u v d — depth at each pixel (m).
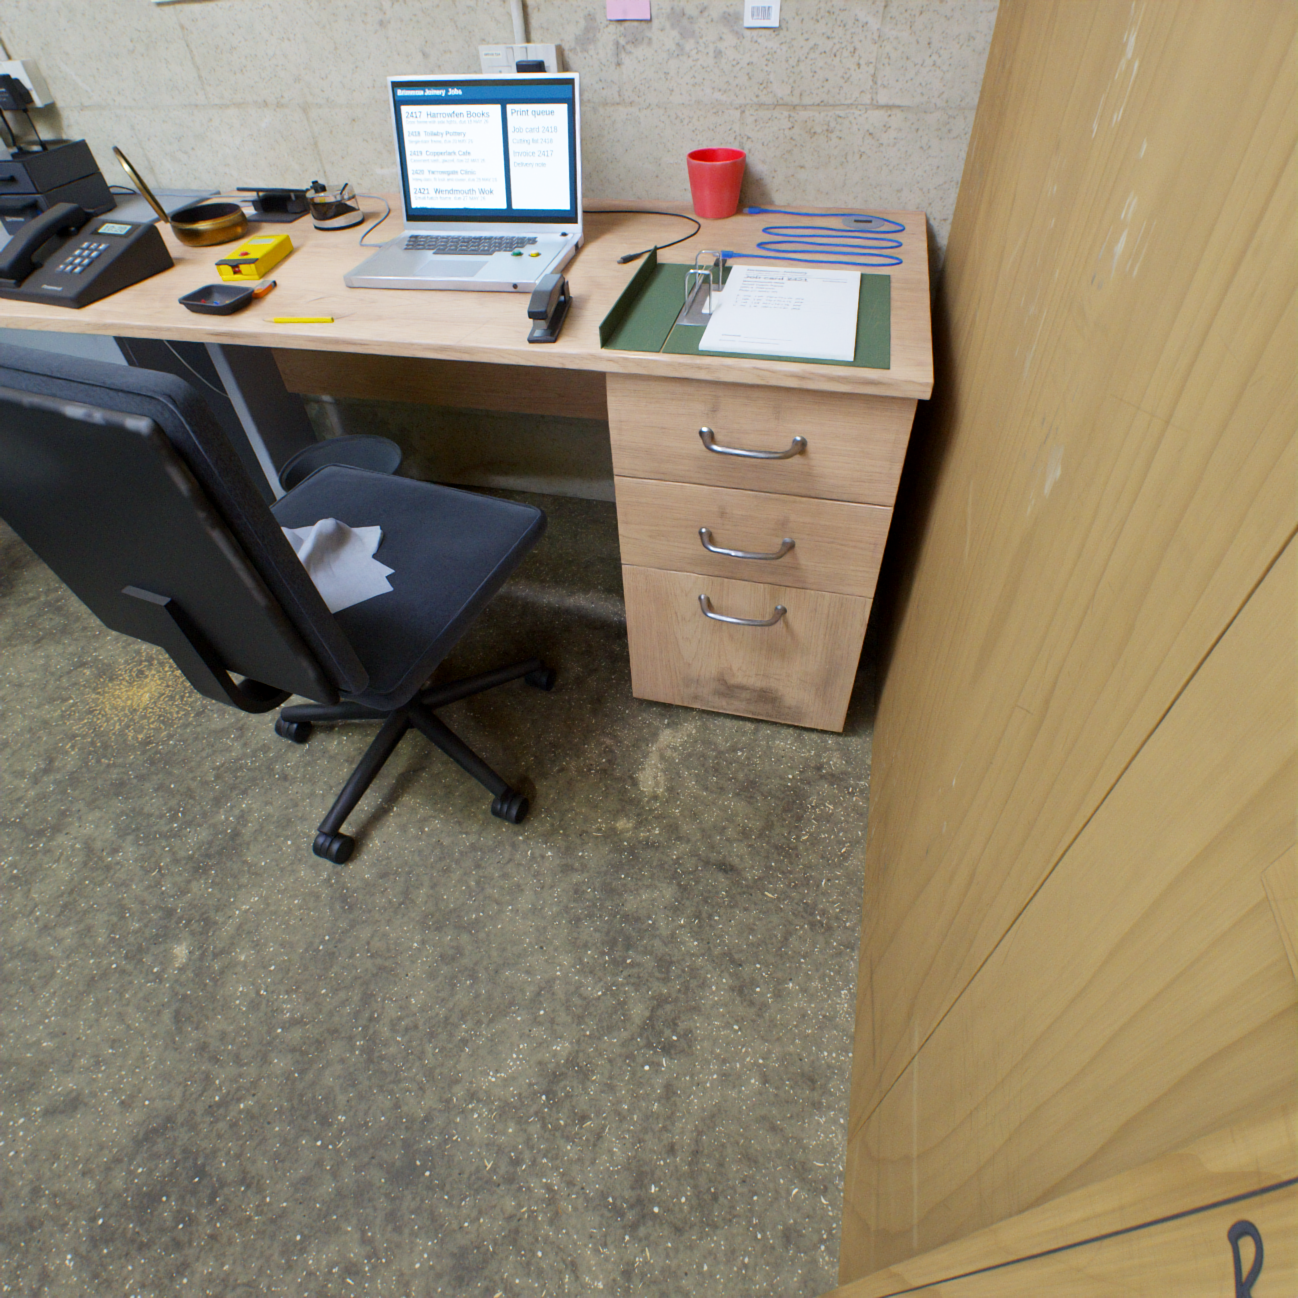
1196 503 0.312
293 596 0.766
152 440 0.593
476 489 2.056
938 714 0.809
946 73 1.192
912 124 1.251
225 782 1.391
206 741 1.463
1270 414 0.267
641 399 1.002
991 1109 0.446
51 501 0.753
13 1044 1.073
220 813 1.343
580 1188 0.930
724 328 0.969
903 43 1.179
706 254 1.202
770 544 1.120
